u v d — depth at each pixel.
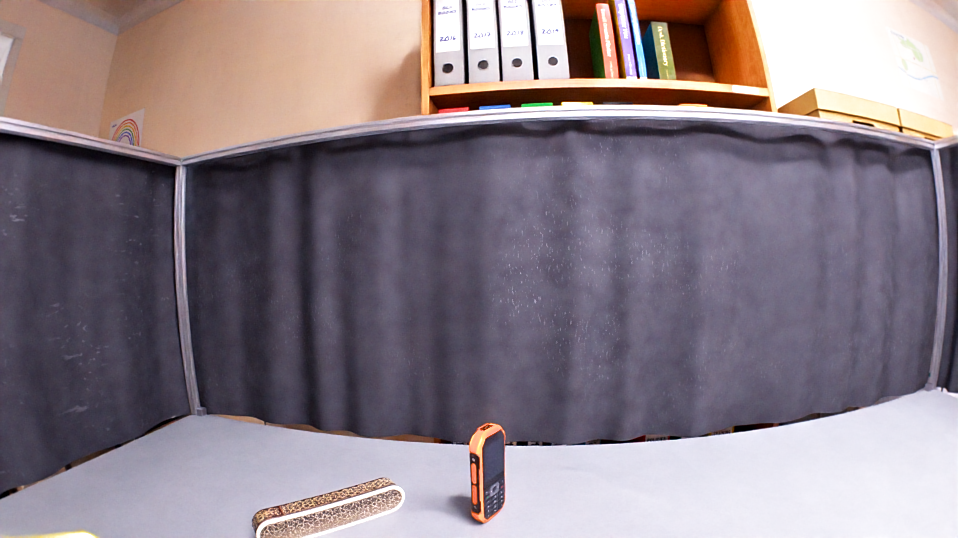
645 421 0.720
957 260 0.516
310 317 0.796
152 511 0.427
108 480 0.469
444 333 0.759
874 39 1.038
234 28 1.397
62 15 1.085
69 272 0.540
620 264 0.710
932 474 0.301
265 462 0.639
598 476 0.592
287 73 1.366
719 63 1.089
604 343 0.723
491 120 0.697
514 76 0.947
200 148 1.428
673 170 0.690
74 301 0.550
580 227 0.706
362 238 0.772
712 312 0.675
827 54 1.091
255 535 0.430
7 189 0.382
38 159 0.445
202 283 0.832
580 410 0.716
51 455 0.429
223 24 1.405
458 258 0.747
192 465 0.588
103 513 0.380
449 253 0.751
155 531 0.384
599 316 0.719
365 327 0.774
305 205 0.795
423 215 0.763
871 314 0.623
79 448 0.510
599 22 0.938
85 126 1.431
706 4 1.011
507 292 0.733
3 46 0.808
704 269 0.675
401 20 1.303
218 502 0.491
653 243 0.701
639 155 0.694
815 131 0.635
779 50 1.126
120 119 1.501
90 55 1.361
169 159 0.767
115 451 0.572
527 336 0.737
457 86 0.950
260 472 0.601
